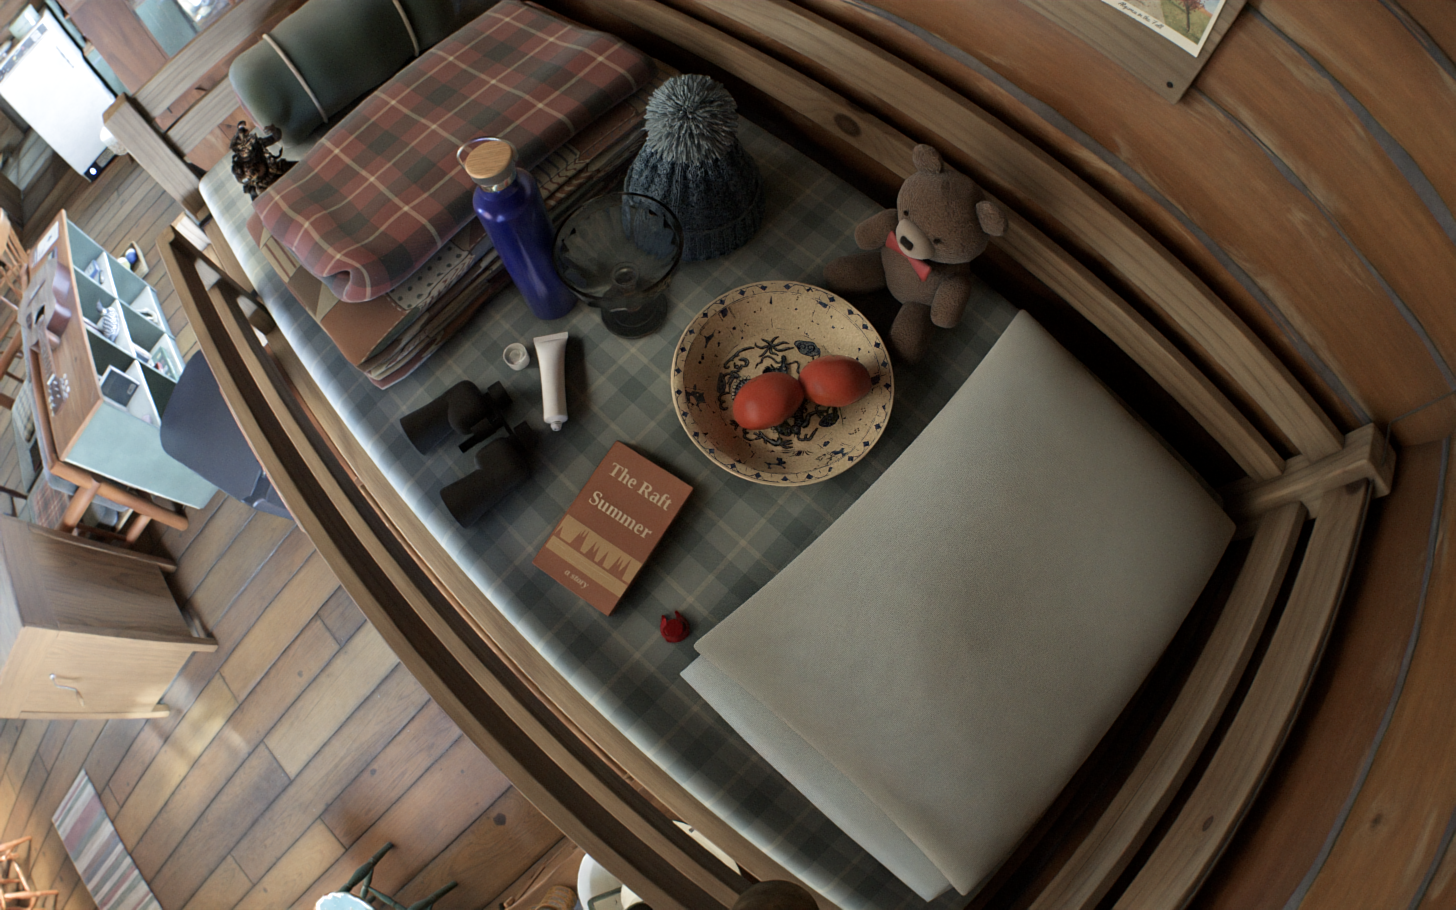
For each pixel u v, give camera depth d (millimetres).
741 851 659
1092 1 471
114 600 1488
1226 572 778
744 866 652
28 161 3176
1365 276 432
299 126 875
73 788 1580
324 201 722
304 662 1937
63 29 2032
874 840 581
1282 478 636
